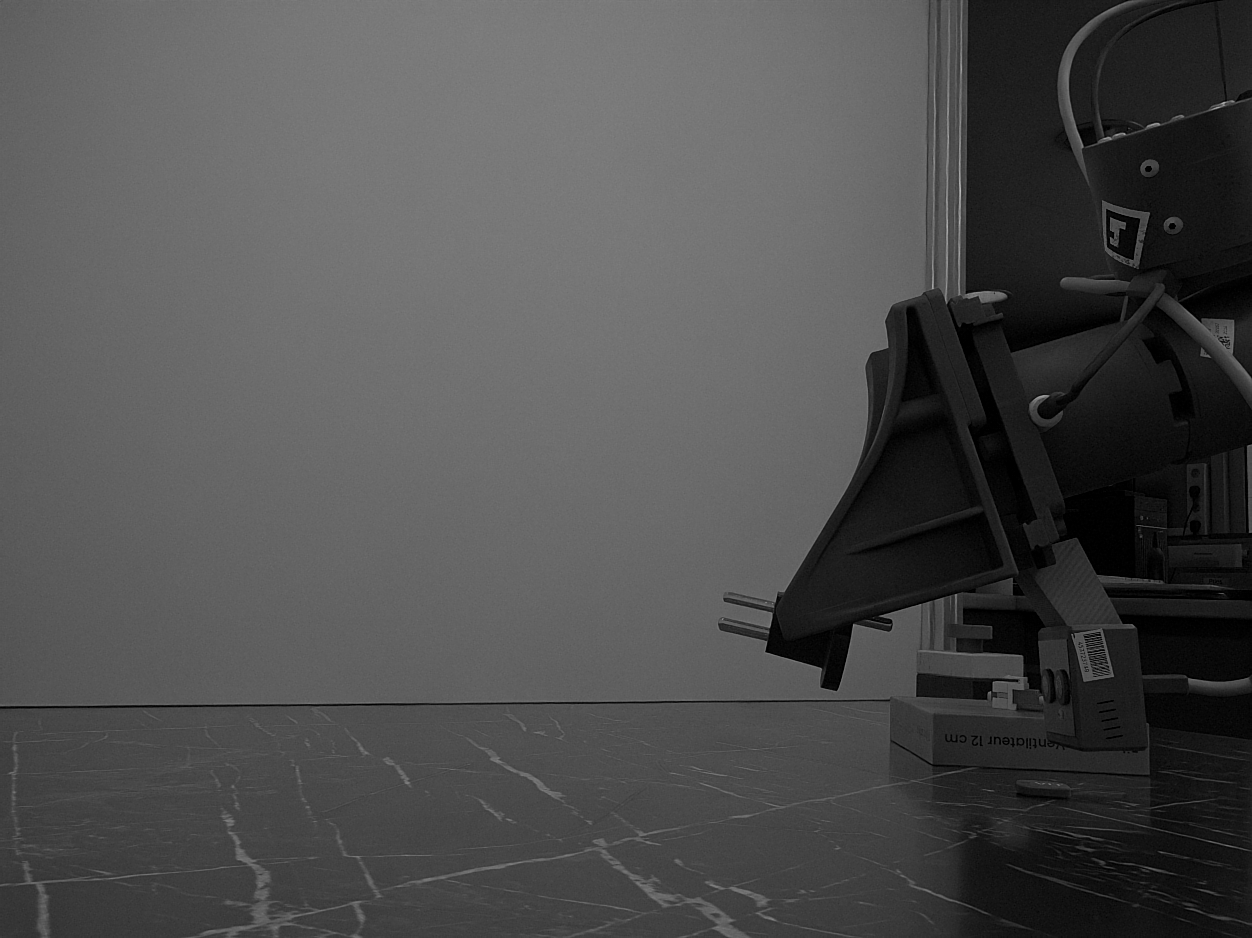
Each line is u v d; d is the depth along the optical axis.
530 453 0.954
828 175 1.155
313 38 0.885
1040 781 0.577
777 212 1.116
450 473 0.915
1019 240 4.124
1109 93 2.948
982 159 3.409
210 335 0.826
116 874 0.335
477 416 0.931
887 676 1.141
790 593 0.397
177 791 0.472
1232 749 0.821
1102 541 4.423
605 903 0.327
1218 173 0.380
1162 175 0.384
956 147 1.222
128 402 0.794
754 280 1.094
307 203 0.872
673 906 0.327
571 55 1.007
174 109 0.826
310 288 0.868
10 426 0.755
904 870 0.387
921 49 1.242
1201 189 0.381
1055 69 2.833
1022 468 0.383
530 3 0.990
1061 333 5.405
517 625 0.934
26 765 0.519
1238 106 0.379
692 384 1.046
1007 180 3.564
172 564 0.800
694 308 1.054
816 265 1.137
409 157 0.919
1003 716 0.663
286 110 0.869
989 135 3.238
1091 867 0.405
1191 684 0.393
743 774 0.591
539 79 0.988
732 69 1.101
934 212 1.216
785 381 1.104
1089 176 0.412
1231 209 0.382
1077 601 0.397
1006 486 0.404
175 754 0.572
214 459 0.821
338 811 0.445
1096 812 0.522
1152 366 0.394
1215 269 0.386
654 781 0.555
